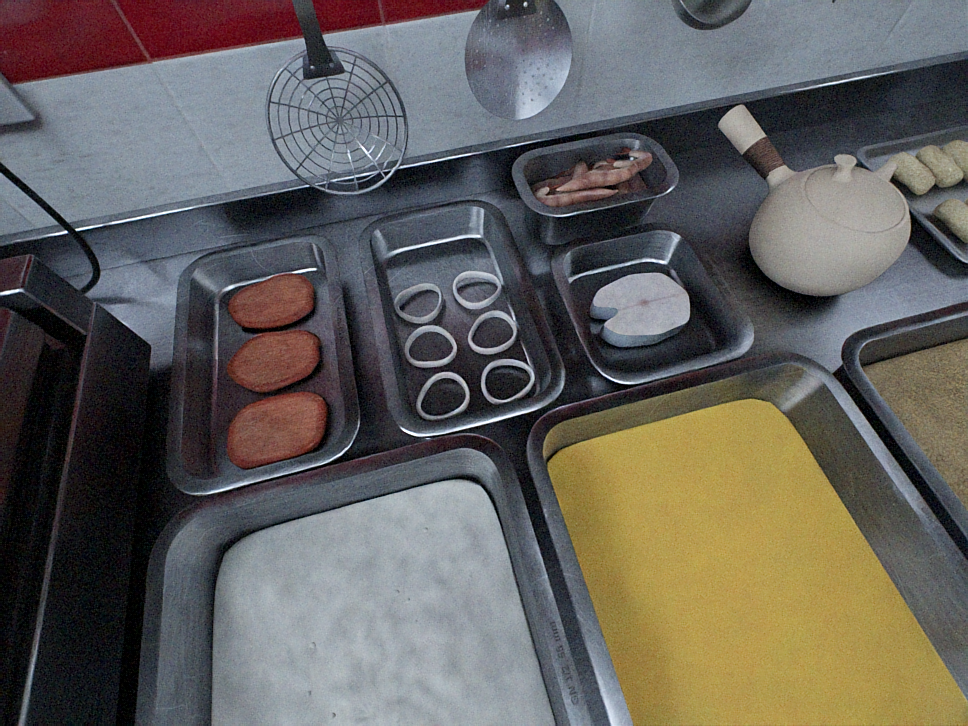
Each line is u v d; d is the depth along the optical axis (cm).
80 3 34.8
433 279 51.4
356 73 44.0
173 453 38.3
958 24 57.1
